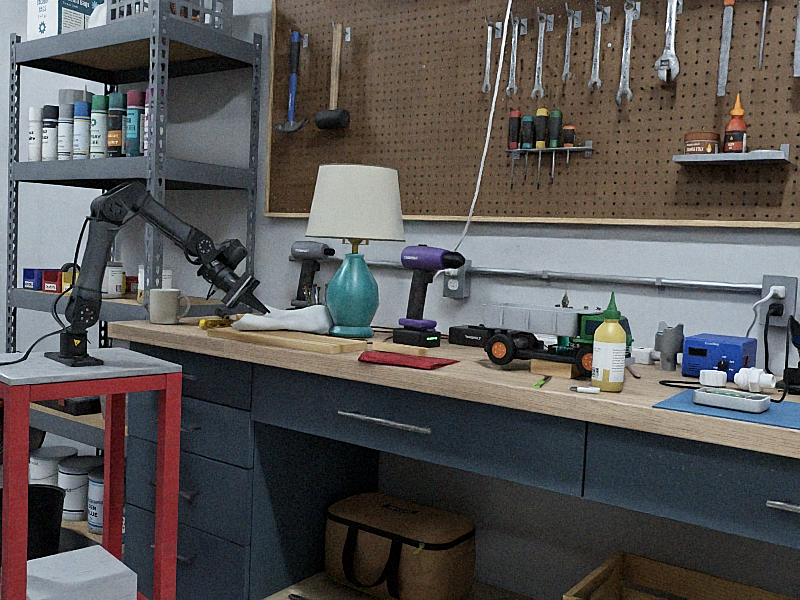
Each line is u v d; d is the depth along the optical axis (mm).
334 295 2080
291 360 1796
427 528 1999
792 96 1718
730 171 1796
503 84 2128
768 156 1671
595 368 1450
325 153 2503
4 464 1653
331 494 2236
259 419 1932
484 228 2202
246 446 1962
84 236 3328
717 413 1273
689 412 1282
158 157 2348
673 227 1898
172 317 2207
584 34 1991
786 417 1267
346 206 2000
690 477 1331
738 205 1788
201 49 2667
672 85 1867
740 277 1813
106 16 2540
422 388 1587
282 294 2663
